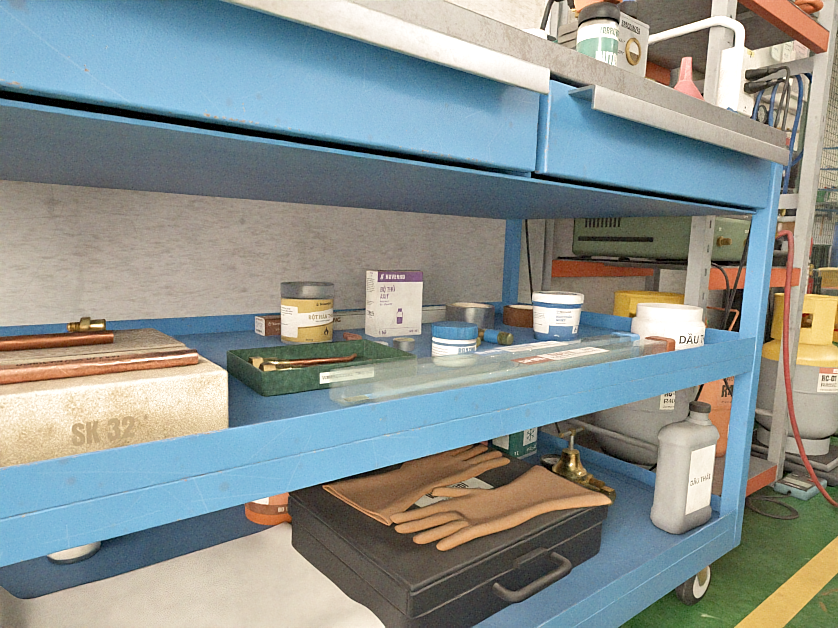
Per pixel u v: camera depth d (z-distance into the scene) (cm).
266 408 54.5
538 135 57.4
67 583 75.3
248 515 94.3
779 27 127.3
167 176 65.1
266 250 104.0
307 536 79.3
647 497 107.9
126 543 85.6
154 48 34.0
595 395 66.8
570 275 155.5
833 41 142.2
